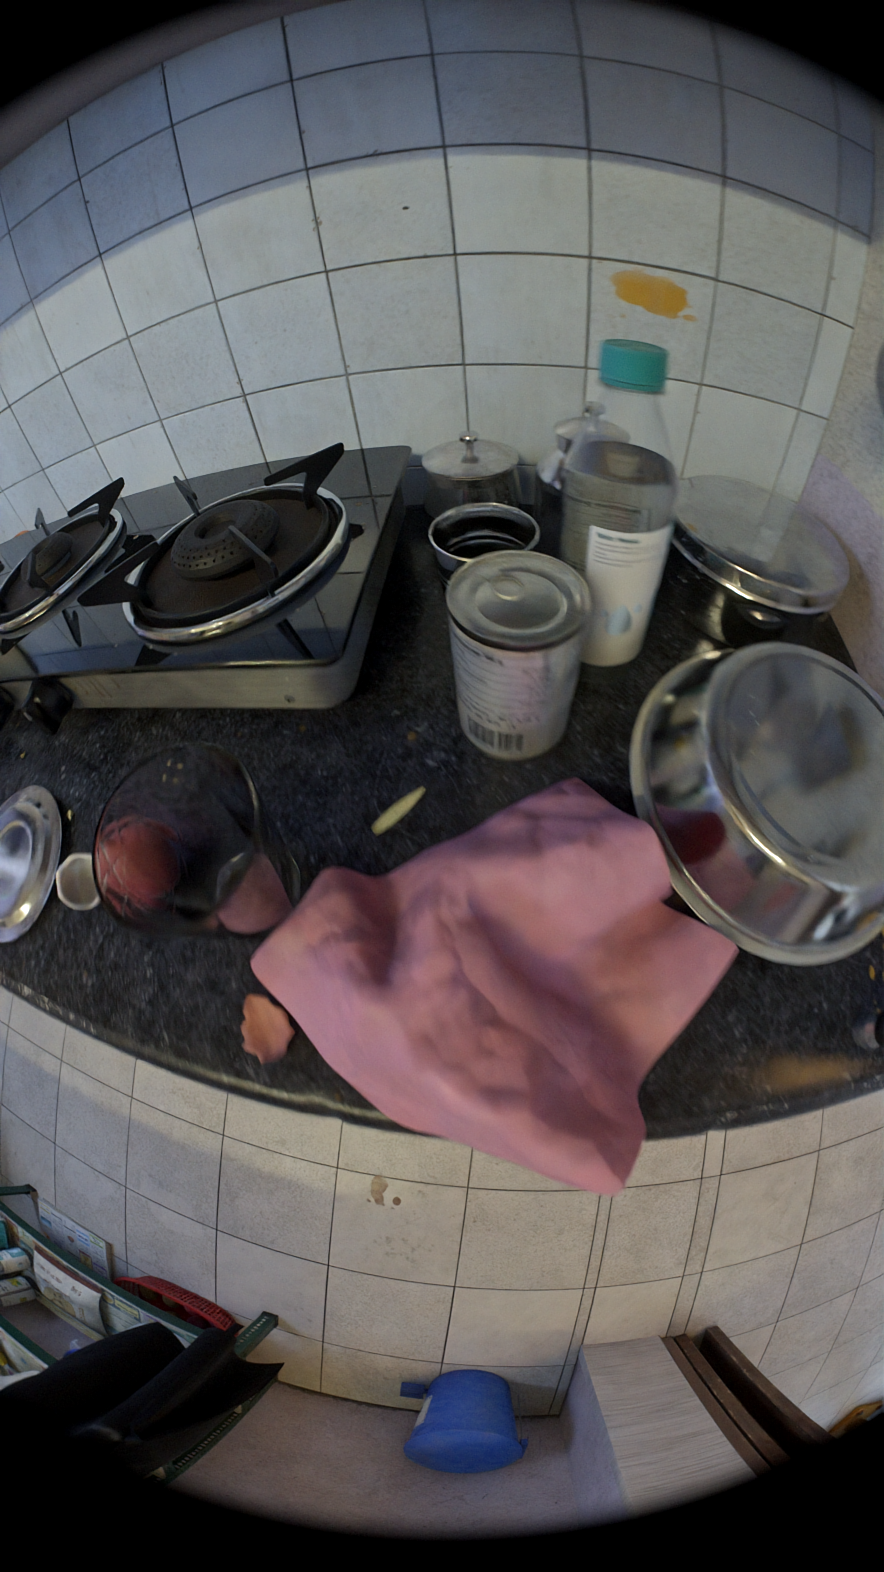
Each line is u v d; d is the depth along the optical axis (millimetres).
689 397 326
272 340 313
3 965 251
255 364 334
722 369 292
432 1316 581
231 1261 651
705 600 332
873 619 297
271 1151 835
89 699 330
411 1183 792
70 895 266
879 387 173
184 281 243
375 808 302
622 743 311
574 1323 535
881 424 224
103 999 243
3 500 428
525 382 347
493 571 248
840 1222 524
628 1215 697
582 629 225
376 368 344
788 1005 212
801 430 317
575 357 317
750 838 207
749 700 244
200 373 335
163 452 412
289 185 175
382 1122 208
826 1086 181
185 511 377
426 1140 848
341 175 173
